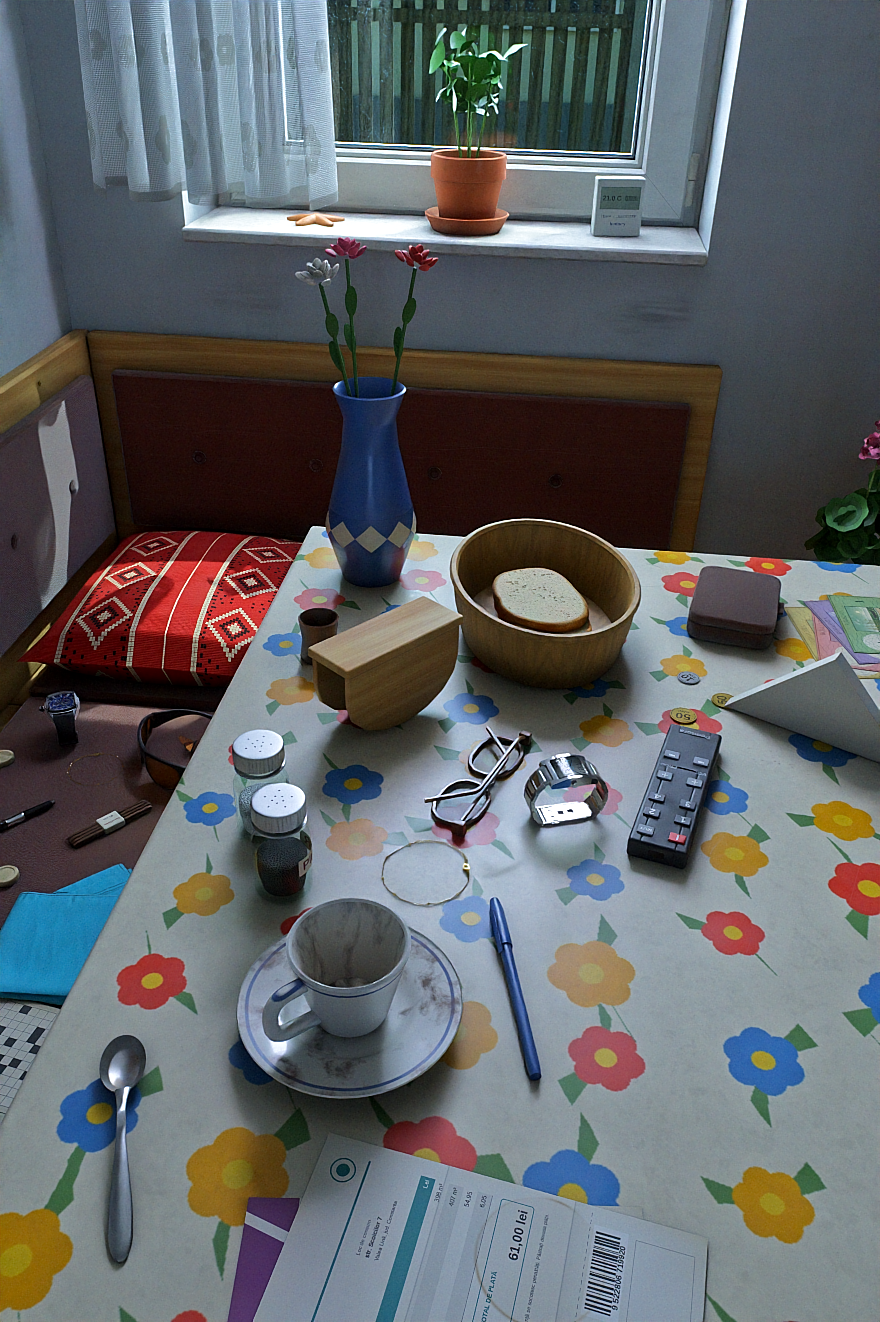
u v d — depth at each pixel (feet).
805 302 5.040
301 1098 2.053
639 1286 1.767
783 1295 1.768
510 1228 1.843
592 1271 1.785
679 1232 1.844
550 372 5.239
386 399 3.444
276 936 2.400
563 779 2.652
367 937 2.209
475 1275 1.775
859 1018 2.246
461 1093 2.070
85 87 4.574
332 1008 2.043
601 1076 2.110
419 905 2.490
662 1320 1.724
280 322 5.377
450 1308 1.731
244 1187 1.901
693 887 2.562
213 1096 2.053
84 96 4.618
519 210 5.428
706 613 3.502
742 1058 2.154
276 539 5.608
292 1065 2.052
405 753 2.985
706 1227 1.860
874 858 2.665
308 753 2.975
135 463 5.680
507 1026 2.206
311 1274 1.771
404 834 2.698
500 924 2.404
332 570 3.915
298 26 4.258
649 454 5.324
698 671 3.384
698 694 3.272
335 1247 1.809
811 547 4.851
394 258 5.150
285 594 3.752
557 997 2.272
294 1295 1.742
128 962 2.328
